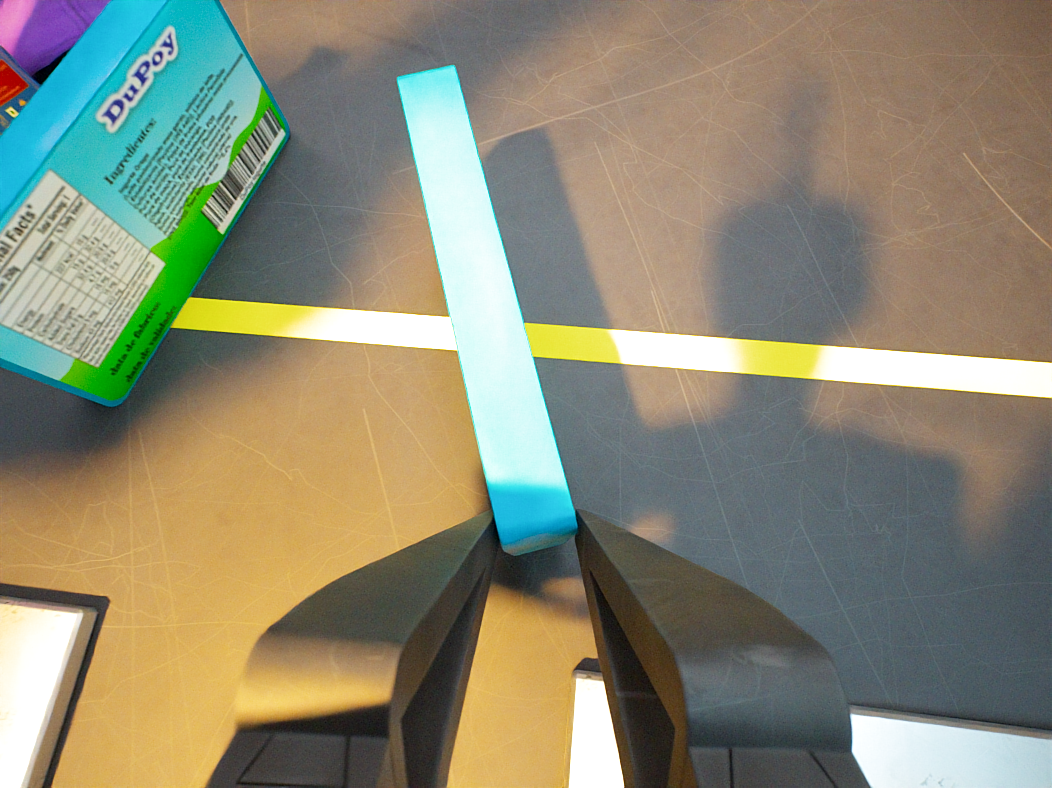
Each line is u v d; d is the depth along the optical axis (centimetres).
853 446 20.5
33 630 18.6
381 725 6.5
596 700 17.4
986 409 20.8
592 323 22.4
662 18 27.4
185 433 21.6
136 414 21.9
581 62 26.7
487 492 20.5
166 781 18.0
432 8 28.1
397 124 25.9
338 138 25.8
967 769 16.5
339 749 6.4
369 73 26.9
